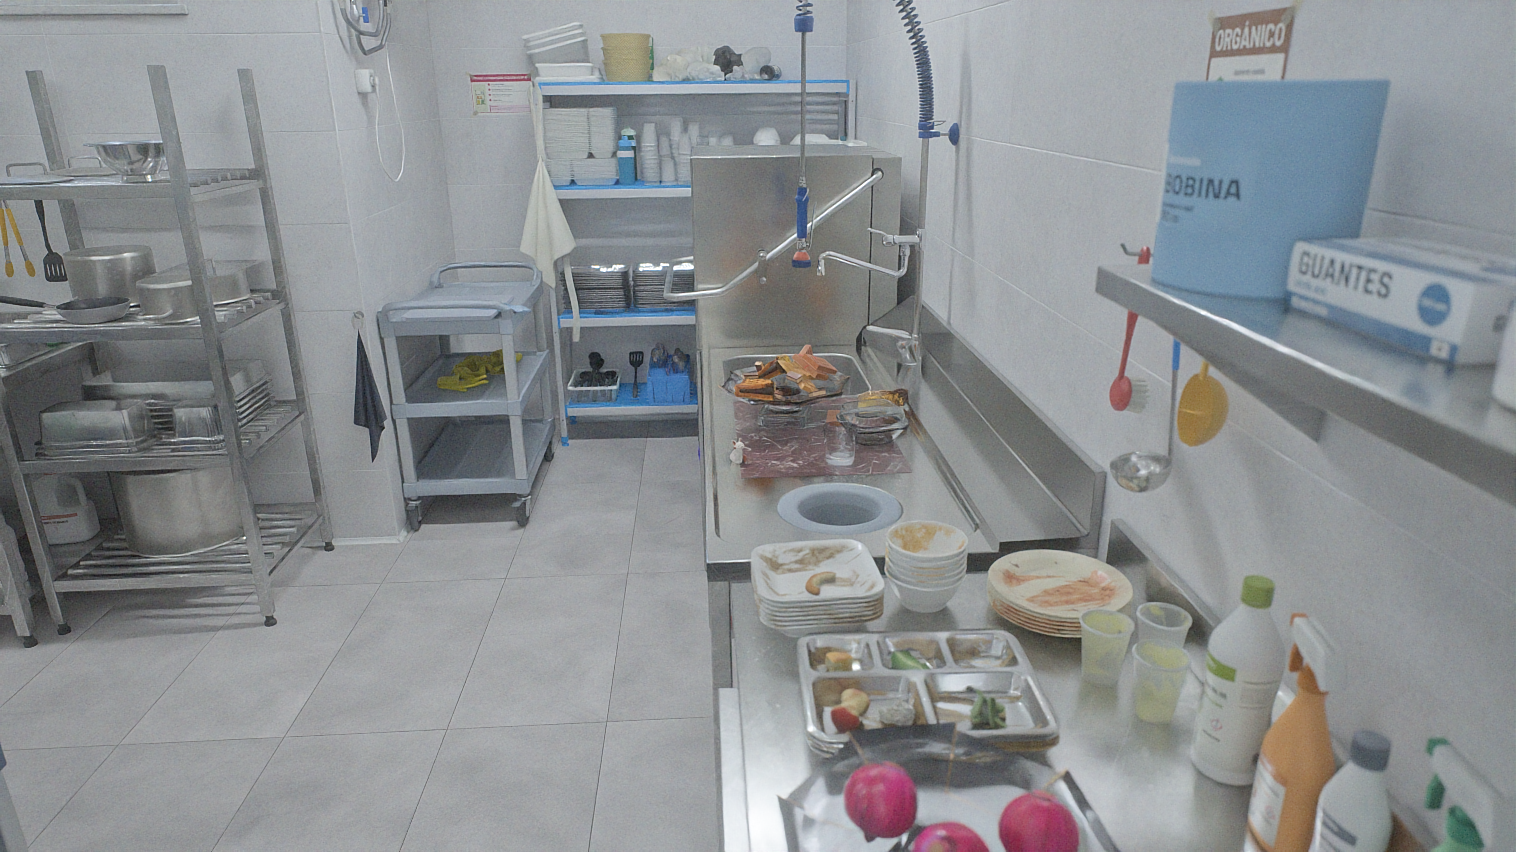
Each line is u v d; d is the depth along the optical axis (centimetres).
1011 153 228.6
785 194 315.7
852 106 445.4
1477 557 93.3
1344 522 112.7
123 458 306.9
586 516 411.3
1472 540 93.8
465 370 421.7
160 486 326.4
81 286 317.5
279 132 336.4
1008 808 97.4
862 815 99.1
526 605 341.0
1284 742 107.4
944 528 166.4
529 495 402.5
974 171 259.7
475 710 283.7
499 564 370.6
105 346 351.0
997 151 239.2
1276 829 108.9
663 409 488.5
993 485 207.3
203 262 290.0
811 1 465.3
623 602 342.6
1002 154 235.4
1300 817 106.8
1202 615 141.4
